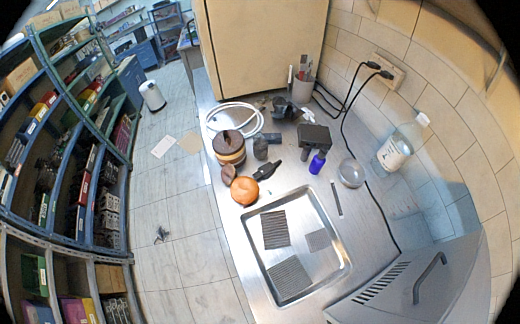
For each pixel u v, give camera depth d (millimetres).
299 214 369
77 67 698
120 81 1385
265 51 442
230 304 903
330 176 417
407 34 179
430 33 111
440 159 241
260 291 289
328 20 407
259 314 262
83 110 770
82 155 910
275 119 532
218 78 487
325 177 416
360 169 408
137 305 832
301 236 343
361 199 378
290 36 407
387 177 405
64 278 442
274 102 513
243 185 364
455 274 65
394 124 380
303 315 253
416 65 211
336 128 507
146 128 1831
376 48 307
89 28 748
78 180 749
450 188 216
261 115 534
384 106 393
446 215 231
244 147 405
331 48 490
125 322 597
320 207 352
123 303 708
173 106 2014
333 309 226
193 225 1207
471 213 138
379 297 173
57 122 693
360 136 489
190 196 1332
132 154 1621
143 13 1920
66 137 635
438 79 166
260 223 363
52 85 523
